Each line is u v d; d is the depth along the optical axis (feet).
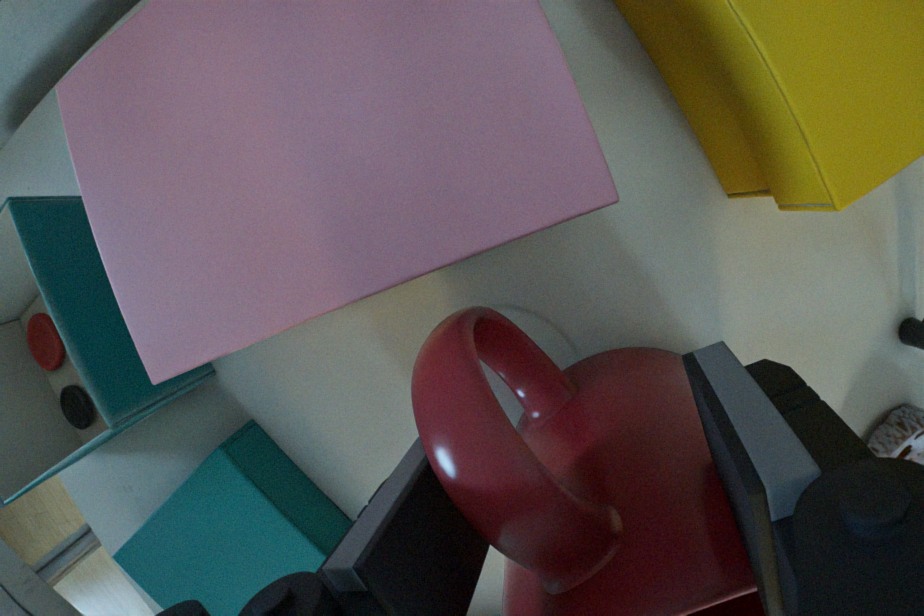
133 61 0.256
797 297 0.419
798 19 0.214
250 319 0.285
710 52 0.275
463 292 0.452
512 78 0.241
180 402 0.516
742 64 0.249
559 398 0.378
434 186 0.257
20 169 0.477
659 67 0.382
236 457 0.443
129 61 0.256
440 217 0.261
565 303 0.445
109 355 0.361
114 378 0.357
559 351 0.455
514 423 0.475
